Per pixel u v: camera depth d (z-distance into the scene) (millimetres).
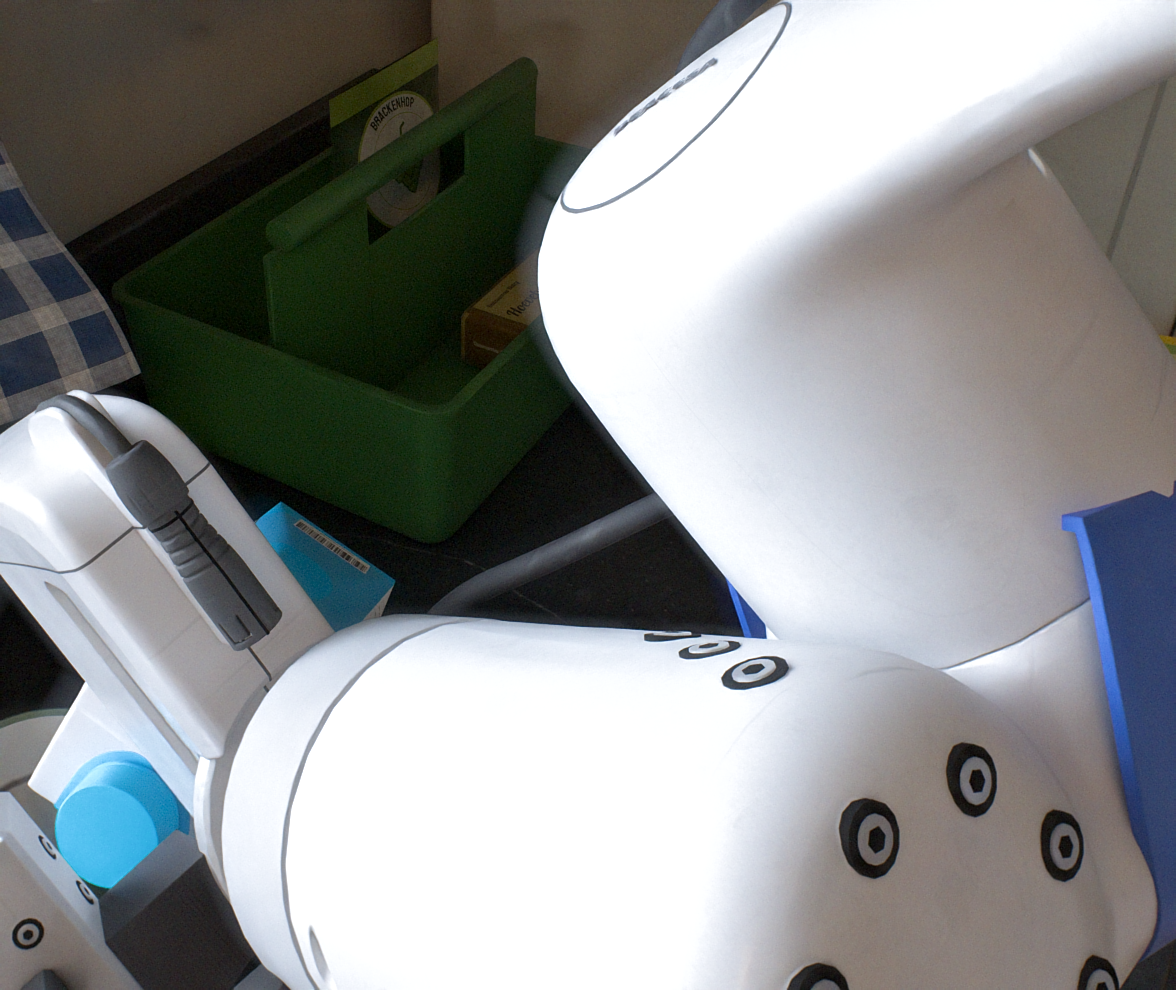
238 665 261
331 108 762
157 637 253
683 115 176
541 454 760
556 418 778
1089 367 170
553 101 964
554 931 150
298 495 729
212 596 244
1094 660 173
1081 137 779
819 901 136
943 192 152
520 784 168
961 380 164
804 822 139
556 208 198
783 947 134
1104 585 167
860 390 164
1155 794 169
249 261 820
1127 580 169
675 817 144
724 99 170
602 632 200
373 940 186
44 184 740
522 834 162
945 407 164
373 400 642
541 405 747
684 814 143
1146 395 176
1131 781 168
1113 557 169
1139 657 169
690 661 170
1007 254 165
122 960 250
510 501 725
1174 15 131
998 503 168
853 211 151
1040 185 173
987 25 142
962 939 145
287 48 898
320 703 226
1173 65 135
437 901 172
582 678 179
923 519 170
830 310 160
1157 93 745
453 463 661
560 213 193
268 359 670
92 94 752
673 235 165
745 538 184
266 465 730
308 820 208
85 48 737
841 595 181
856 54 155
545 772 165
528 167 884
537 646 200
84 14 729
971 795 149
